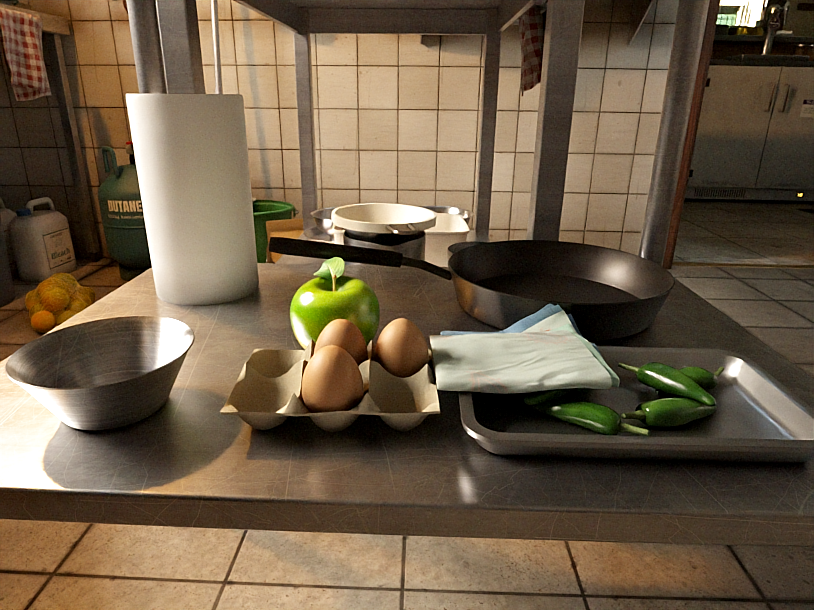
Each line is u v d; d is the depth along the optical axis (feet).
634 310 1.669
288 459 1.150
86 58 6.641
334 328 1.337
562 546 2.737
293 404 1.180
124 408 1.202
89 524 2.841
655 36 6.332
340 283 1.595
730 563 2.637
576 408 1.249
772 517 1.009
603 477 1.103
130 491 1.050
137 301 2.027
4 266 5.746
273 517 1.050
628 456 1.137
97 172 7.133
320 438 1.222
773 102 11.426
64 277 5.554
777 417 1.276
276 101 6.743
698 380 1.383
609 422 1.202
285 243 1.861
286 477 1.095
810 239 9.020
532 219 2.590
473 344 1.451
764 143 11.751
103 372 1.419
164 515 1.058
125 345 1.446
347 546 2.726
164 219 1.885
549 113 2.401
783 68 11.185
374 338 1.735
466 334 1.599
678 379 1.318
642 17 5.930
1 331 5.163
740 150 11.791
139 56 2.115
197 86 2.444
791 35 12.915
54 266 6.607
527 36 3.839
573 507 1.023
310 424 1.274
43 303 5.092
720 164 11.911
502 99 6.641
